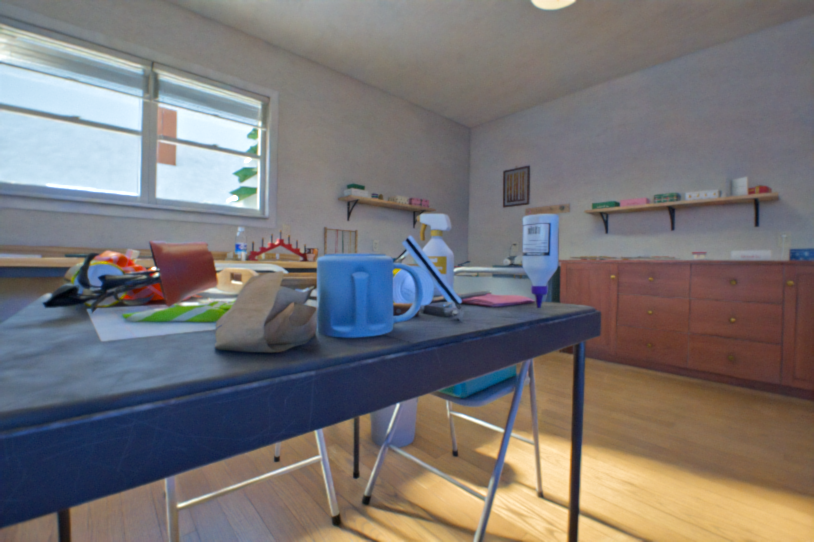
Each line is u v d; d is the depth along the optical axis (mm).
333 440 1565
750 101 2578
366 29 2667
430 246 889
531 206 3935
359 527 1044
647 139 3092
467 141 4561
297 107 3016
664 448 1519
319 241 3182
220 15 2514
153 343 328
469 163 4593
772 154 2491
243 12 2485
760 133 2539
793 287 2107
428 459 1425
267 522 1054
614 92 3293
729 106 2670
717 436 1625
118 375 235
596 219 3417
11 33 1890
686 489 1231
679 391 2230
